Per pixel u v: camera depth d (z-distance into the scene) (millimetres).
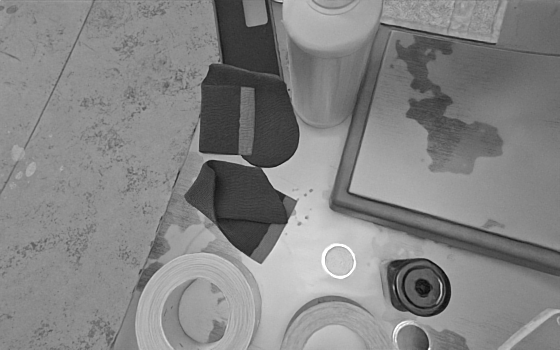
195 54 1536
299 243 423
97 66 1561
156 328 367
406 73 376
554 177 338
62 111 1521
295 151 449
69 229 1393
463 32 466
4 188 1456
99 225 1387
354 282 407
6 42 1620
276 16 502
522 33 463
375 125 365
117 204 1401
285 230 428
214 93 455
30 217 1418
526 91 360
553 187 336
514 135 350
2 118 1533
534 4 471
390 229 418
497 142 350
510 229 330
